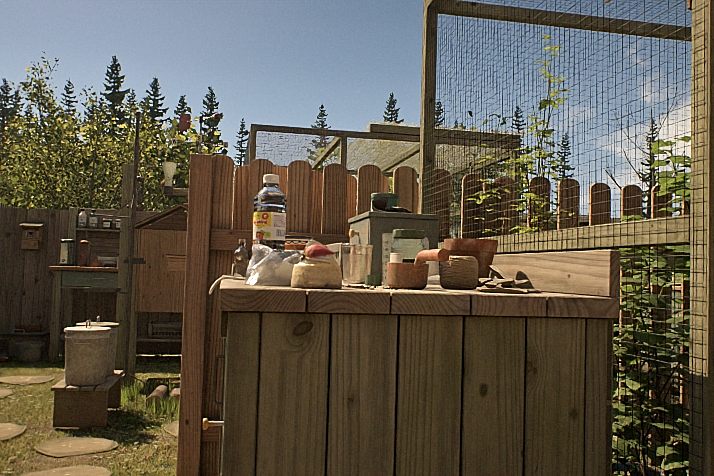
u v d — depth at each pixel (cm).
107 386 360.5
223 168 250.7
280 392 94.4
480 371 100.4
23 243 629.8
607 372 104.3
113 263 635.4
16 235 642.8
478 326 100.7
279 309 93.7
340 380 96.2
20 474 278.0
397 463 97.4
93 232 649.7
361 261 151.1
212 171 249.8
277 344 94.6
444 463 98.8
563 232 144.6
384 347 97.7
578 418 103.3
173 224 482.5
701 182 103.2
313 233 252.6
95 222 640.9
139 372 553.5
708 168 101.8
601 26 268.3
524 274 133.6
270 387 94.2
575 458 102.9
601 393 104.0
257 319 94.0
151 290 476.2
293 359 95.0
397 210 194.0
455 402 99.5
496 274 118.0
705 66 103.3
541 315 101.5
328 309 95.1
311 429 95.1
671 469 135.5
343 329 96.6
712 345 100.3
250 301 93.0
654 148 151.3
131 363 471.5
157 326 618.9
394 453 98.6
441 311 98.4
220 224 249.6
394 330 98.1
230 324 93.3
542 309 101.6
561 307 102.2
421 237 127.9
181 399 237.5
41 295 645.8
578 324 103.9
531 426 101.7
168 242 479.8
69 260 620.7
